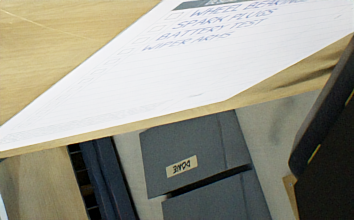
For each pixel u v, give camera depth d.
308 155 0.066
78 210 1.798
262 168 1.567
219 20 0.297
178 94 0.446
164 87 0.407
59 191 1.791
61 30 0.246
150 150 1.770
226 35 0.328
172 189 1.681
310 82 0.616
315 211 0.062
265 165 1.560
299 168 0.068
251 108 1.580
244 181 1.551
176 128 1.697
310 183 0.064
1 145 0.429
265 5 0.296
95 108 0.404
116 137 1.972
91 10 0.235
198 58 0.359
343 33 0.424
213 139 1.585
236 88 0.501
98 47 0.282
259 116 1.563
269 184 1.554
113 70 0.326
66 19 0.236
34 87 0.314
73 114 0.401
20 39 0.241
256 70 0.452
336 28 0.400
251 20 0.315
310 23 0.363
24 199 1.731
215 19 0.293
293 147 0.069
